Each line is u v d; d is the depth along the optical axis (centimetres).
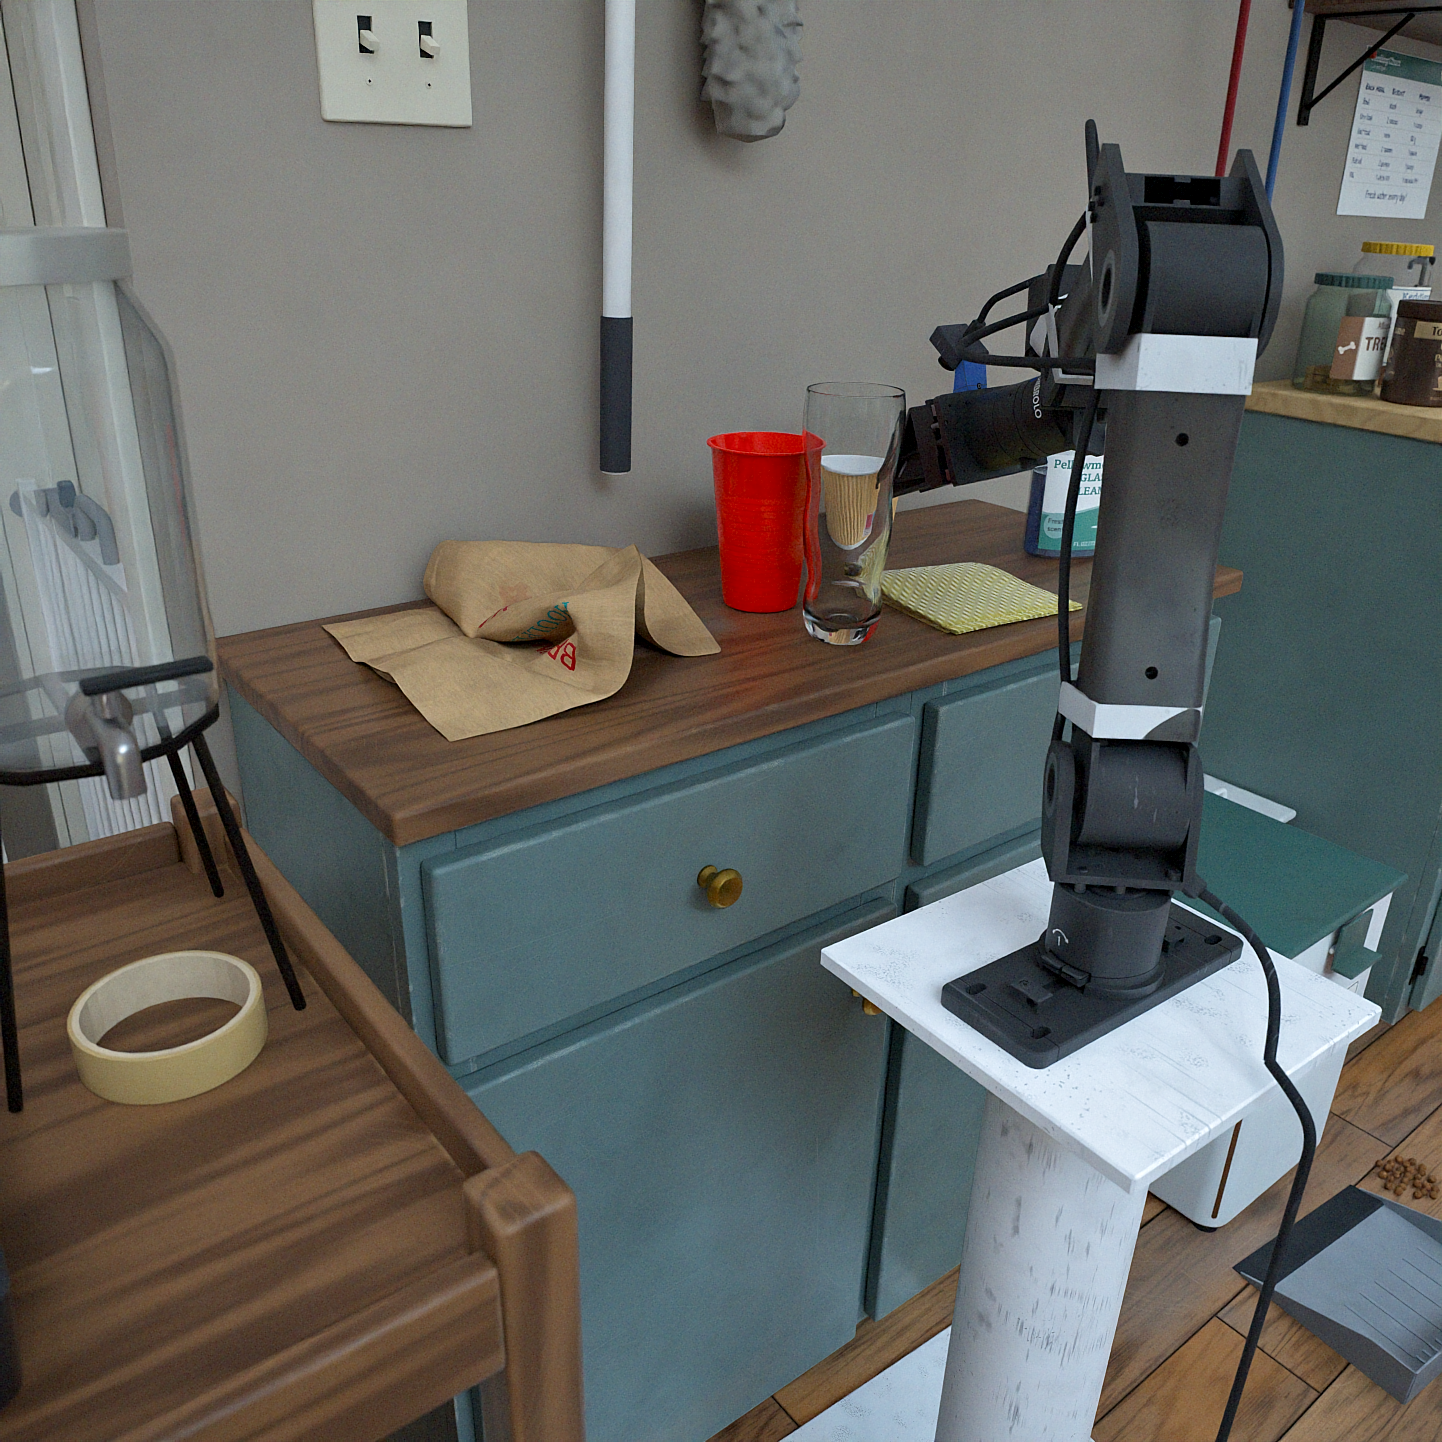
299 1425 40.0
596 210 100.5
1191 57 140.3
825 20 107.9
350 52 84.2
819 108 110.7
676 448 113.6
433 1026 76.5
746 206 109.4
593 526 110.7
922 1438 117.5
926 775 97.6
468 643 86.8
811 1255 109.5
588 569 97.7
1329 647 163.6
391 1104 54.7
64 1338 42.8
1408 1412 121.8
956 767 98.4
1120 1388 124.3
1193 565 62.9
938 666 92.3
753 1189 100.4
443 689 81.1
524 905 75.3
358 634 91.7
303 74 83.3
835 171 114.2
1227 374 58.8
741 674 88.0
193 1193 49.4
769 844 87.4
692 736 79.0
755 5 95.1
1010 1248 74.4
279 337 88.3
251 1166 50.9
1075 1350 76.2
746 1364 109.0
